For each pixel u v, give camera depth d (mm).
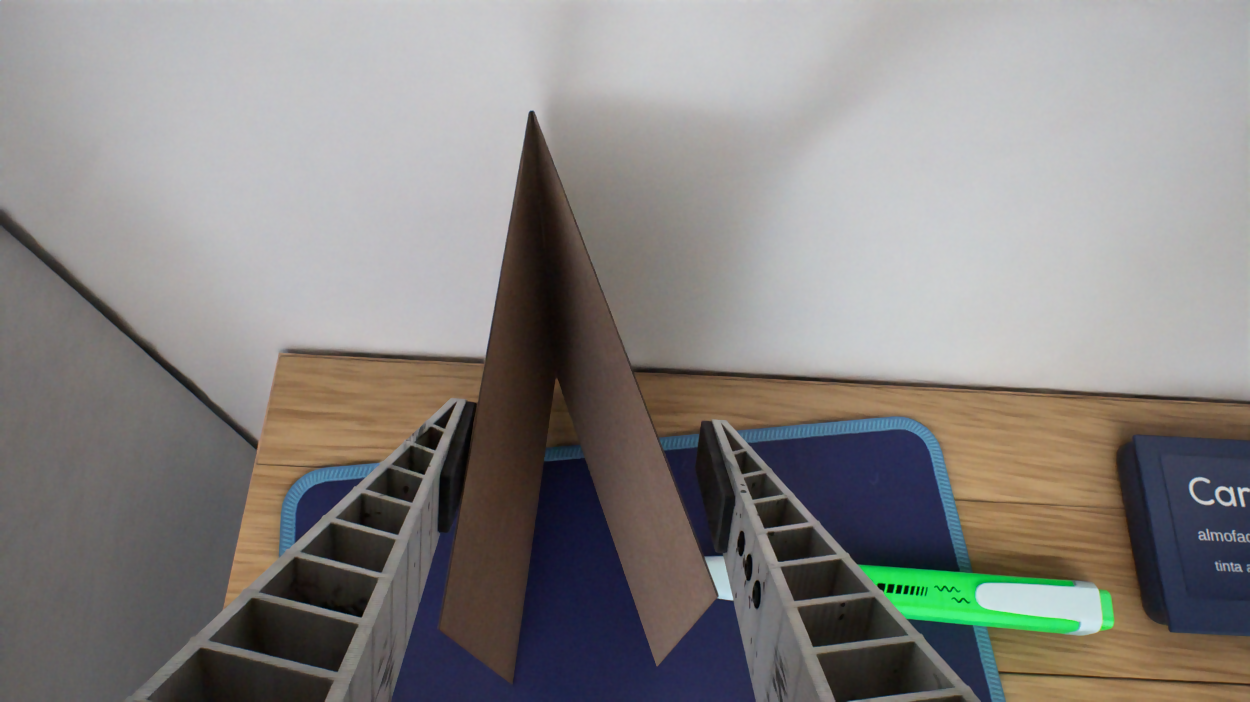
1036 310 279
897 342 305
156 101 204
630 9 172
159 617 350
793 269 262
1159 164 209
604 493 281
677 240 250
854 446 317
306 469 309
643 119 202
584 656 286
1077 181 217
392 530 129
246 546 298
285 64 191
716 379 328
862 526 305
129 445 321
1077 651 294
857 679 105
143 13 179
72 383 285
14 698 265
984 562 305
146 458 334
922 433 320
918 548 303
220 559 404
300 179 230
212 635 94
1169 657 294
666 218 240
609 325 173
